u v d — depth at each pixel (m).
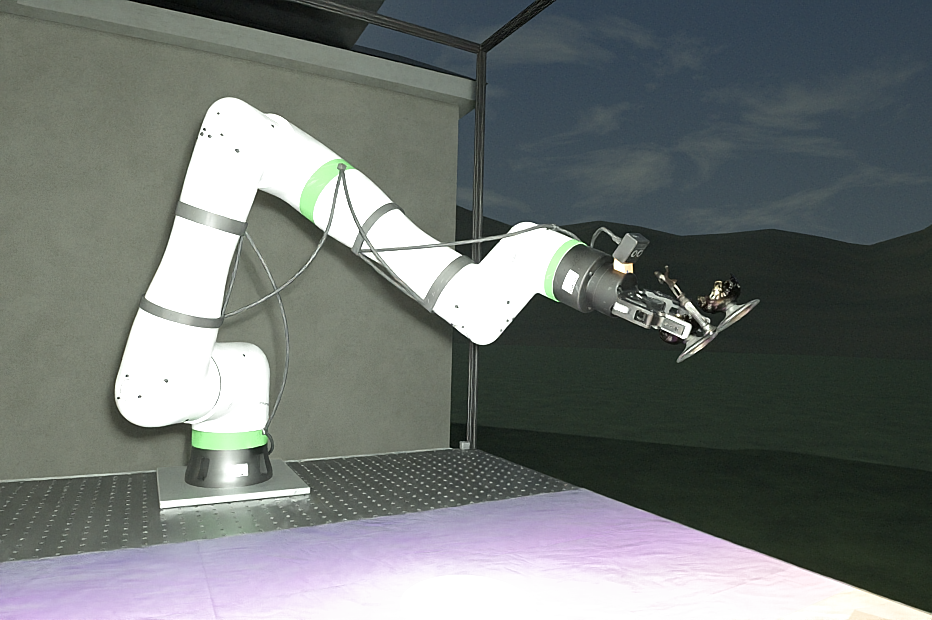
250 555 0.737
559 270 0.898
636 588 0.672
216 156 0.830
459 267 0.928
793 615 0.605
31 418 3.371
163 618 0.566
